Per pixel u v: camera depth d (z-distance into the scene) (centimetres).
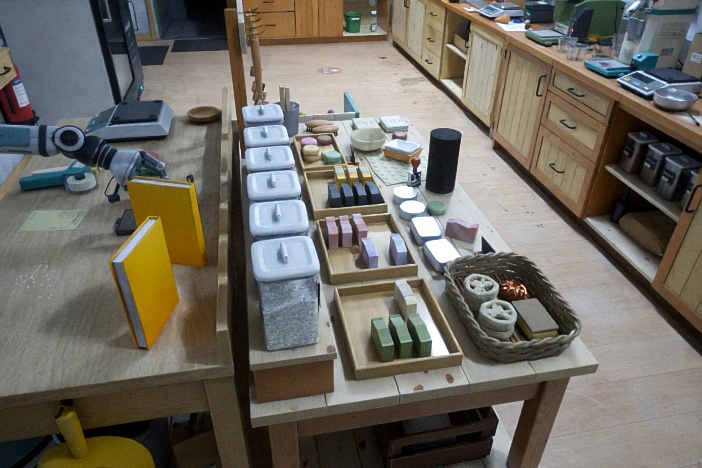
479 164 372.1
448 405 117.7
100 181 158.6
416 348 113.0
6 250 128.1
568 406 197.7
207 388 103.2
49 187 155.2
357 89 509.4
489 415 138.1
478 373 109.8
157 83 518.9
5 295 114.0
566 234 297.1
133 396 103.1
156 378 96.3
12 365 97.4
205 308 111.2
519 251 282.6
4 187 323.5
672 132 223.5
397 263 138.6
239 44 153.8
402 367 108.2
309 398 104.0
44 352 100.2
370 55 614.7
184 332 105.1
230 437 112.9
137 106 190.2
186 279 119.3
